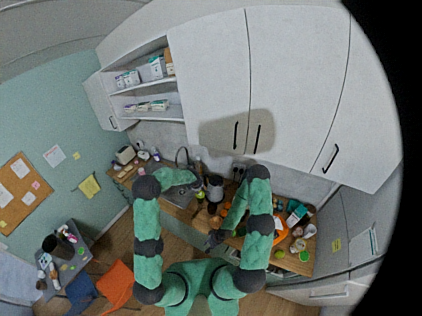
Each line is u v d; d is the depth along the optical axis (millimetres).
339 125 225
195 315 110
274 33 224
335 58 134
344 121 204
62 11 326
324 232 468
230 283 313
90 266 1528
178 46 457
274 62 288
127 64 1056
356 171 215
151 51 791
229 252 891
